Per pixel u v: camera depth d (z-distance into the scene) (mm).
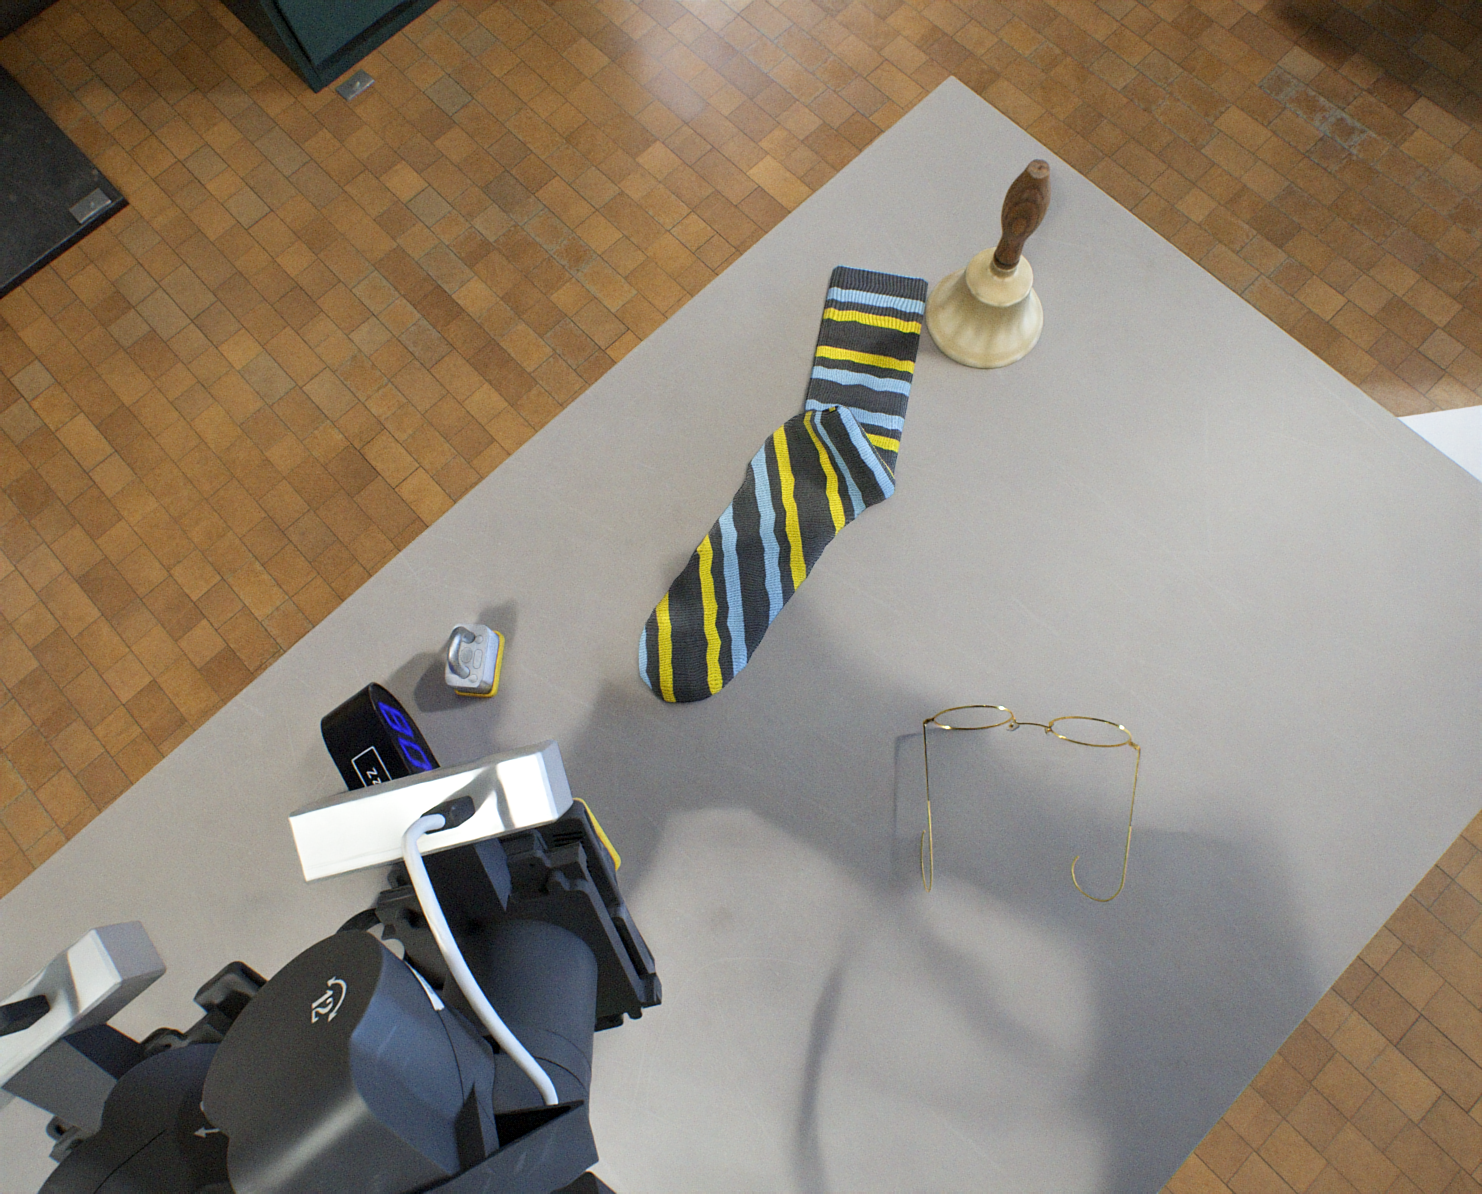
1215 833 596
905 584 645
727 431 679
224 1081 258
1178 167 1592
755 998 580
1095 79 1644
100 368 1561
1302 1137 1213
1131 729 615
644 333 1544
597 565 656
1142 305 694
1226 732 612
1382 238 1545
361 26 1641
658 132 1646
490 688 627
